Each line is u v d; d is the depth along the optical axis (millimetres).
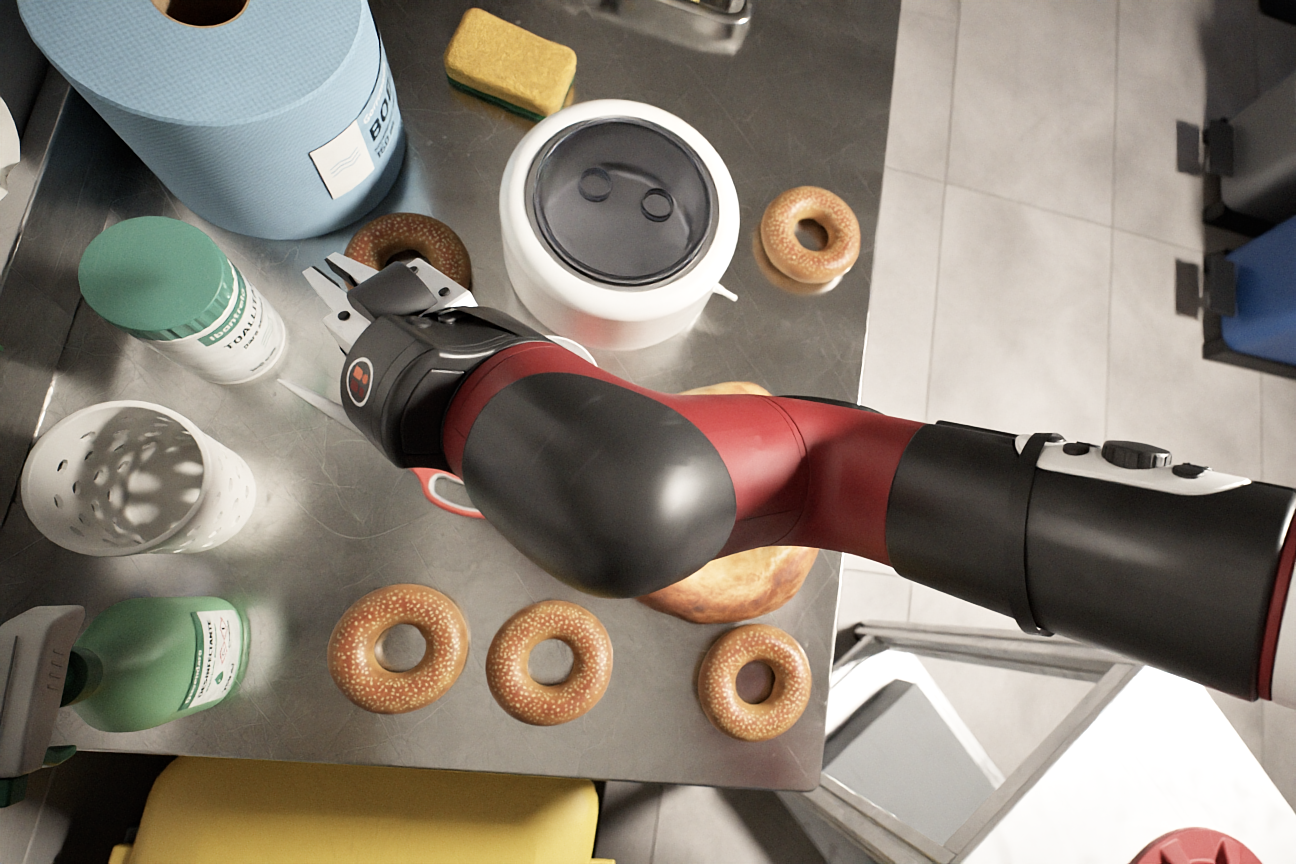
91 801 966
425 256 803
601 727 781
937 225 2040
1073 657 1039
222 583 716
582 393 399
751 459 436
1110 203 2206
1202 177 2318
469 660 760
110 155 729
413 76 845
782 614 849
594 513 371
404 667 744
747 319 898
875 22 1018
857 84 994
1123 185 2231
